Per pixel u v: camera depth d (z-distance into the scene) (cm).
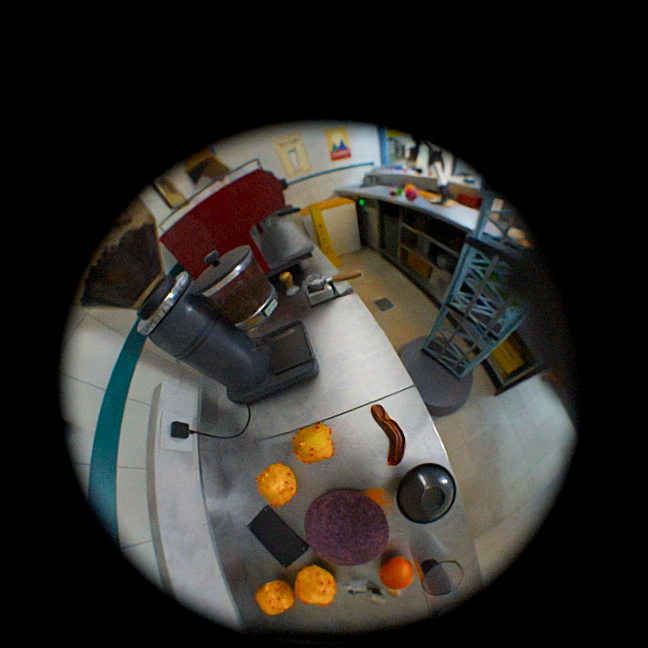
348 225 176.2
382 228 153.4
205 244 40.9
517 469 69.7
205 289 18.6
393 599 17.9
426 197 86.1
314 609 20.1
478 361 63.4
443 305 61.8
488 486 74.8
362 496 28.8
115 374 20.3
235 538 31.5
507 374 86.5
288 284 58.6
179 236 34.1
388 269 180.2
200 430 39.4
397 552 23.2
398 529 25.4
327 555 24.7
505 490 68.1
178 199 41.7
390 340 141.4
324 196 181.5
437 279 126.1
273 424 42.5
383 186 131.8
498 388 94.3
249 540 31.3
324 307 54.0
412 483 23.1
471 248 33.9
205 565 18.0
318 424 33.8
